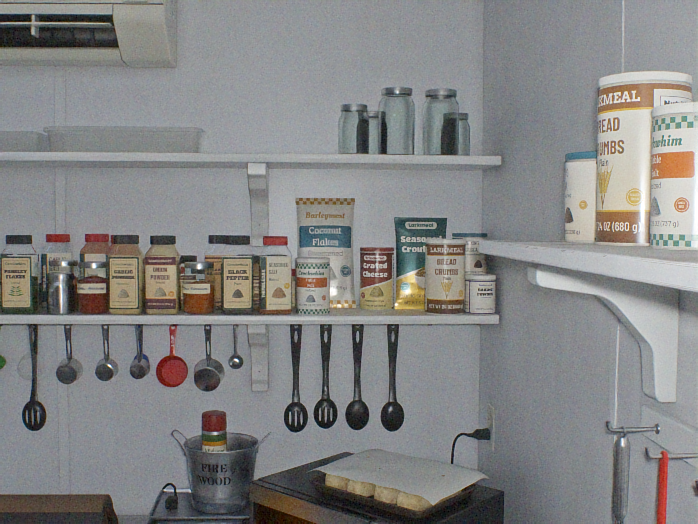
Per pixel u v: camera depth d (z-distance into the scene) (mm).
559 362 1605
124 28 2030
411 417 2319
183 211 2251
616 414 1309
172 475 2285
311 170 2268
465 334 2317
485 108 2255
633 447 1241
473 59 2281
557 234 1621
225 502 2056
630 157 885
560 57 1600
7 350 2239
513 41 1955
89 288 1998
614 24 1320
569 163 1047
